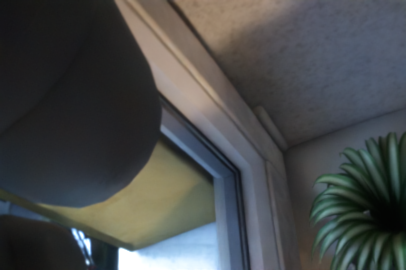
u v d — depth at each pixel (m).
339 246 0.273
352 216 0.276
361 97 0.432
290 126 0.476
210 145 0.329
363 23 0.320
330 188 0.283
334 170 0.472
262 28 0.318
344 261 0.281
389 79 0.403
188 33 0.258
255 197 0.366
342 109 0.452
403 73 0.393
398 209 0.309
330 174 0.287
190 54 0.253
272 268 0.340
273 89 0.404
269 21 0.310
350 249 0.276
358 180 0.287
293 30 0.324
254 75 0.379
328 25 0.321
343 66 0.379
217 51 0.338
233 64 0.359
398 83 0.410
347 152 0.297
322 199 0.314
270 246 0.348
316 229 0.461
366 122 0.471
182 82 0.256
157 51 0.224
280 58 0.359
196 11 0.287
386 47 0.353
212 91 0.282
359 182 0.287
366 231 0.285
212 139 0.325
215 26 0.307
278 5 0.293
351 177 0.298
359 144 0.466
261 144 0.376
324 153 0.486
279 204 0.382
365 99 0.436
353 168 0.286
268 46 0.341
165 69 0.239
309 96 0.423
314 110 0.449
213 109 0.294
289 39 0.335
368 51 0.358
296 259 0.390
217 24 0.306
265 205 0.363
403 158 0.273
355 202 0.282
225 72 0.368
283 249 0.354
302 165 0.496
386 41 0.345
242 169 0.381
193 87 0.265
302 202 0.480
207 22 0.301
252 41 0.332
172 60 0.236
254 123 0.371
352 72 0.389
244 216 0.362
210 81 0.280
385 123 0.458
